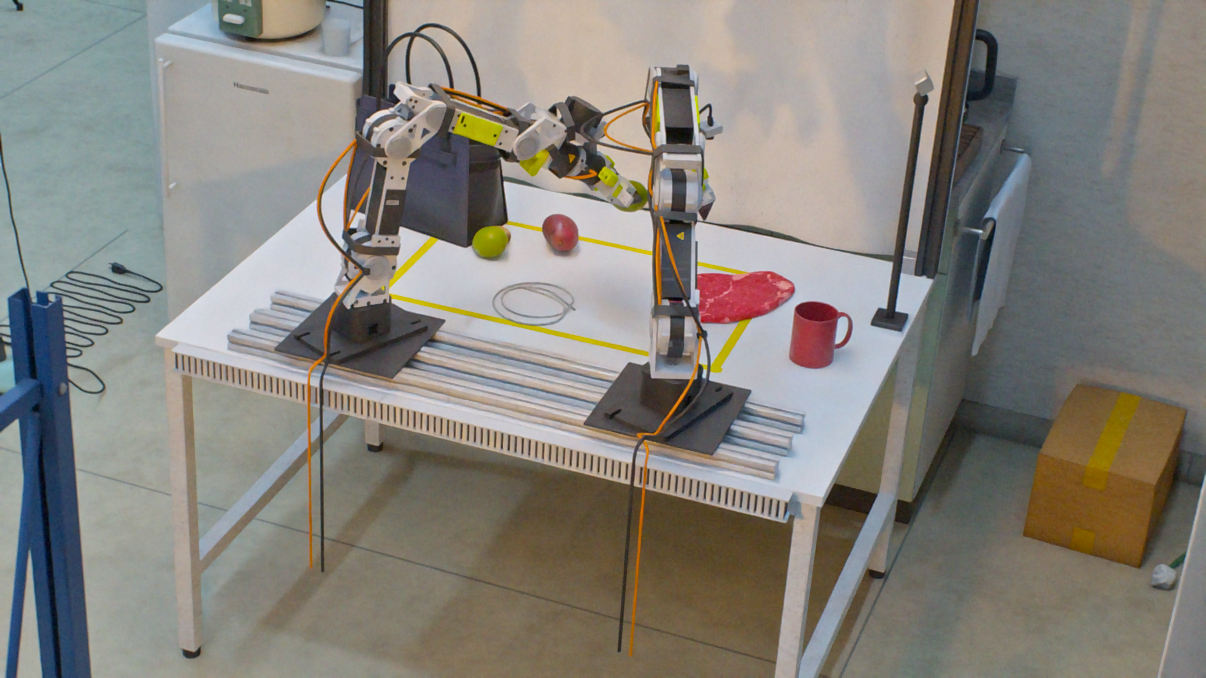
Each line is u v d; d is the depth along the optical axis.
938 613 4.404
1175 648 2.677
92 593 4.293
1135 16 4.473
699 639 4.278
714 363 3.801
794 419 3.596
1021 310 4.873
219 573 4.378
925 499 4.783
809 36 4.073
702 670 4.190
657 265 3.499
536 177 4.408
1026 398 4.970
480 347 3.754
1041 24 4.554
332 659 4.151
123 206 5.848
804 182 4.209
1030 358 4.920
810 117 4.143
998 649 4.307
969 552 4.608
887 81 4.046
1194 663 2.678
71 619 2.460
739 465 3.483
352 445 4.840
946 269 4.320
